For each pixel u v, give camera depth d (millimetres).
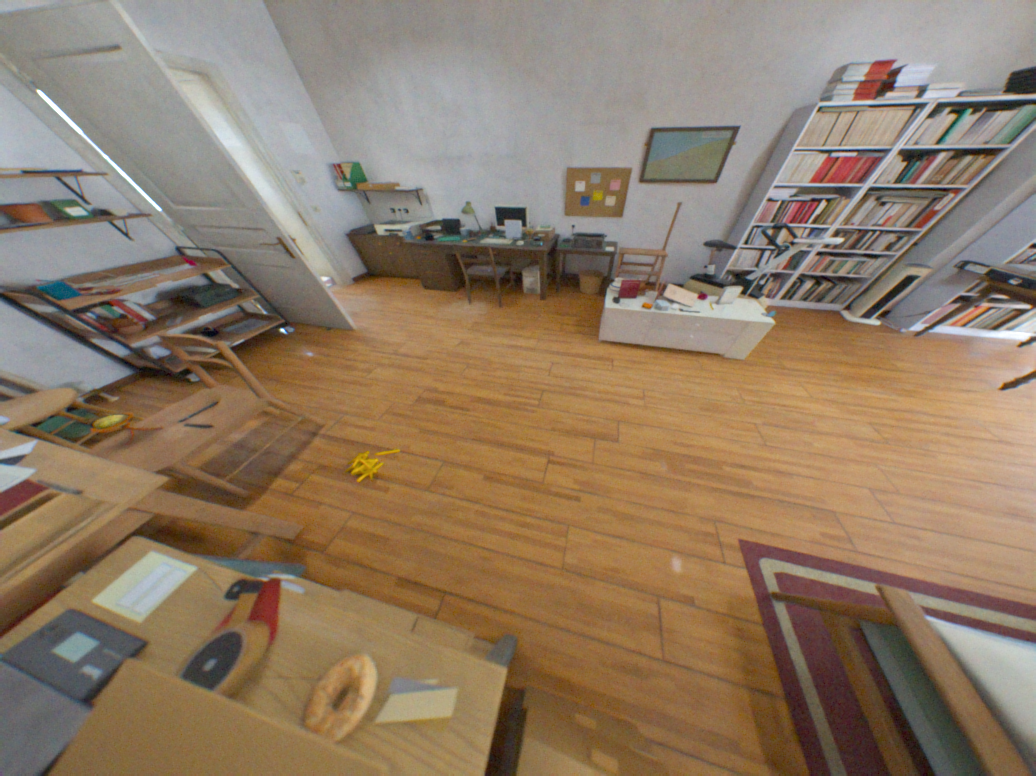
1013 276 1764
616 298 2045
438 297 2988
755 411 1621
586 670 798
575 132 2334
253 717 296
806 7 1650
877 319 2546
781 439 1458
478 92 2276
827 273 2469
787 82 1881
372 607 786
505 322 2521
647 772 513
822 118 1785
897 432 1494
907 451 1396
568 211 2817
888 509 1165
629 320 2003
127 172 1644
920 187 2095
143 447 1025
